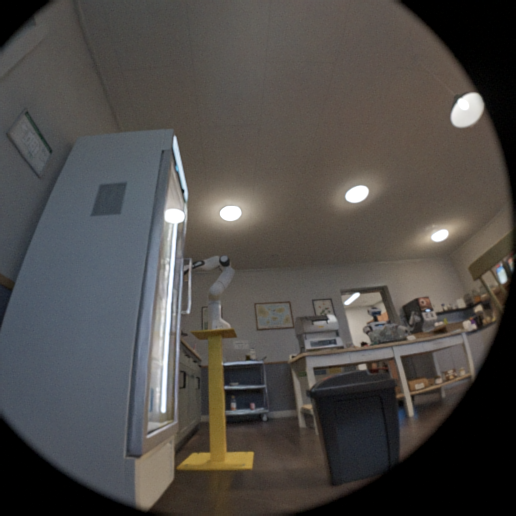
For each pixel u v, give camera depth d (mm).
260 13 1655
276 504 799
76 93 1624
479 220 4096
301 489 936
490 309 3996
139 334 897
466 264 4834
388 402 1029
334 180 3162
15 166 1091
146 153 1446
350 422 1038
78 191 1296
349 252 4862
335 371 3957
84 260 1067
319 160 2876
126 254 1079
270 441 2101
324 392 1102
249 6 1614
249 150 2723
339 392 1088
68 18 1425
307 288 5087
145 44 1798
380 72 2011
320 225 4017
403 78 2042
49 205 1250
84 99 1736
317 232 4190
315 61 1954
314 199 3465
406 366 4338
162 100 2204
